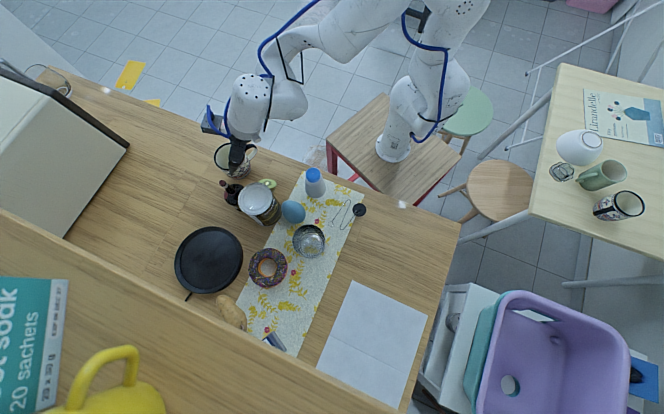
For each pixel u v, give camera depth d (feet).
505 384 3.305
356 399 0.846
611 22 7.011
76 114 2.314
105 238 2.597
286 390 0.859
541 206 3.100
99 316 0.945
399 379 2.161
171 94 6.760
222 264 2.435
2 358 0.752
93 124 2.440
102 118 3.028
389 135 2.896
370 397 0.887
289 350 2.241
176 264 2.433
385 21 1.504
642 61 5.647
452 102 2.035
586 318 2.846
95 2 7.866
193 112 6.573
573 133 3.198
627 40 6.352
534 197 3.142
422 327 2.273
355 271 2.431
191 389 0.868
